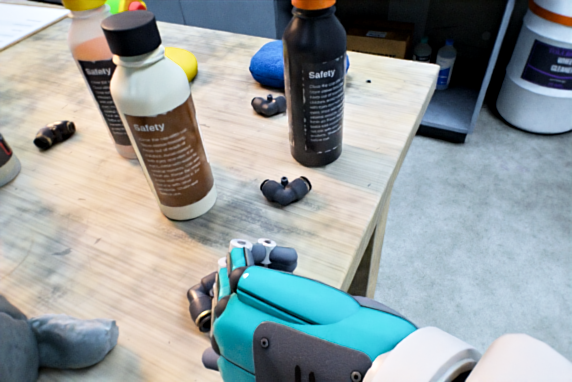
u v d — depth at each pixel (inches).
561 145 70.30
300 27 11.92
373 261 27.31
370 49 75.05
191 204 13.06
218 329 5.39
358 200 13.86
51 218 14.01
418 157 69.96
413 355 3.93
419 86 19.13
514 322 47.33
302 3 11.43
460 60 85.04
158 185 12.41
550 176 64.82
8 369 8.11
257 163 15.60
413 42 86.91
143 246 12.88
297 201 13.98
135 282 11.89
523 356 3.38
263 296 5.00
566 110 67.90
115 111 14.50
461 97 75.19
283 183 13.82
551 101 67.31
